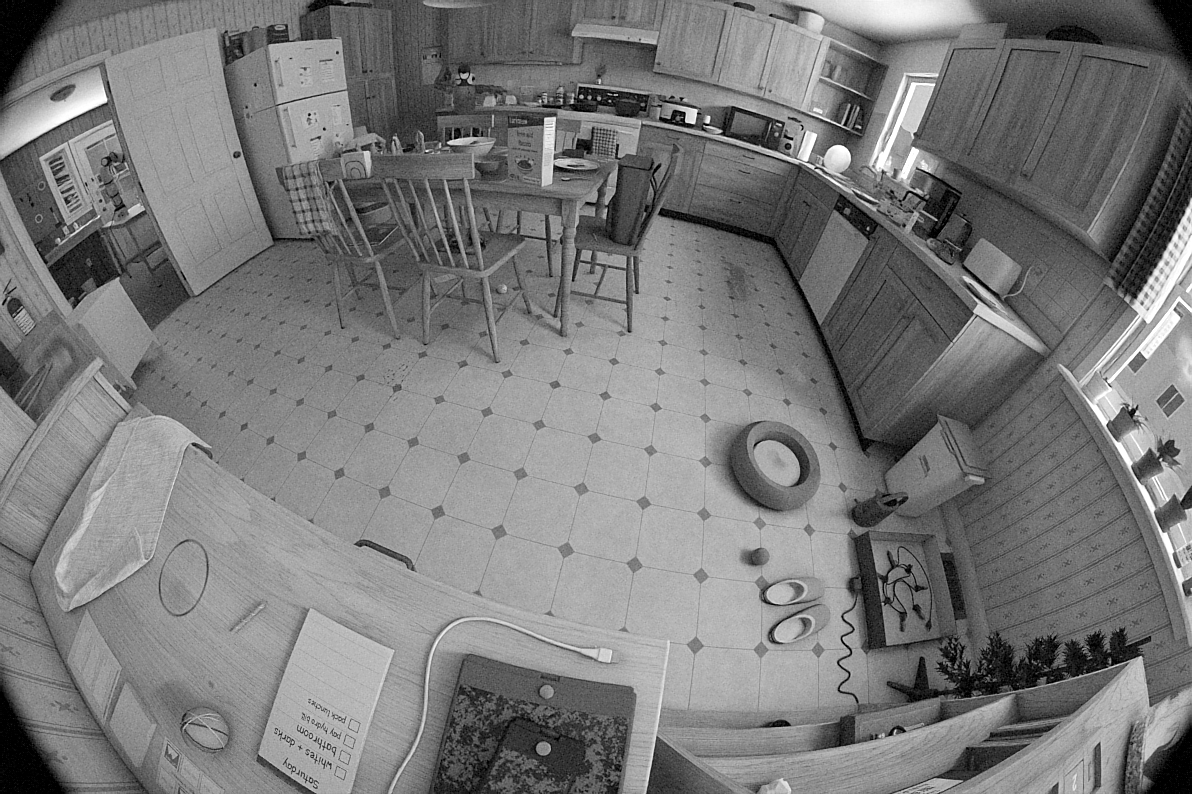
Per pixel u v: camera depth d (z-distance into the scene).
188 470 0.301
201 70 0.868
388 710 0.211
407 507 1.042
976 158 0.901
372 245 1.349
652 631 0.889
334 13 1.472
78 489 0.185
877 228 1.433
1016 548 0.767
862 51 1.857
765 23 1.813
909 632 0.859
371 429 1.218
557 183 1.207
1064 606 0.462
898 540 1.118
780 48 1.939
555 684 0.251
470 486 1.135
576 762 0.197
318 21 1.467
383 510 1.016
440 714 0.221
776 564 1.059
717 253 2.736
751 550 1.091
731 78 2.258
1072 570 0.485
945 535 1.149
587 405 1.449
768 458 1.286
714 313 2.065
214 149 1.321
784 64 2.039
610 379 1.567
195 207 1.386
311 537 0.304
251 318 1.564
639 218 1.449
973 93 0.803
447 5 0.924
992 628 0.731
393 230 1.466
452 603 0.296
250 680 0.179
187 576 0.217
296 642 0.222
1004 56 0.533
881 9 1.143
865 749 0.267
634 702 0.246
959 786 0.083
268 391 1.241
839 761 0.262
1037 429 0.798
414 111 3.044
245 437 1.062
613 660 0.277
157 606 0.174
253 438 1.070
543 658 0.275
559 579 0.969
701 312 2.050
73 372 0.208
